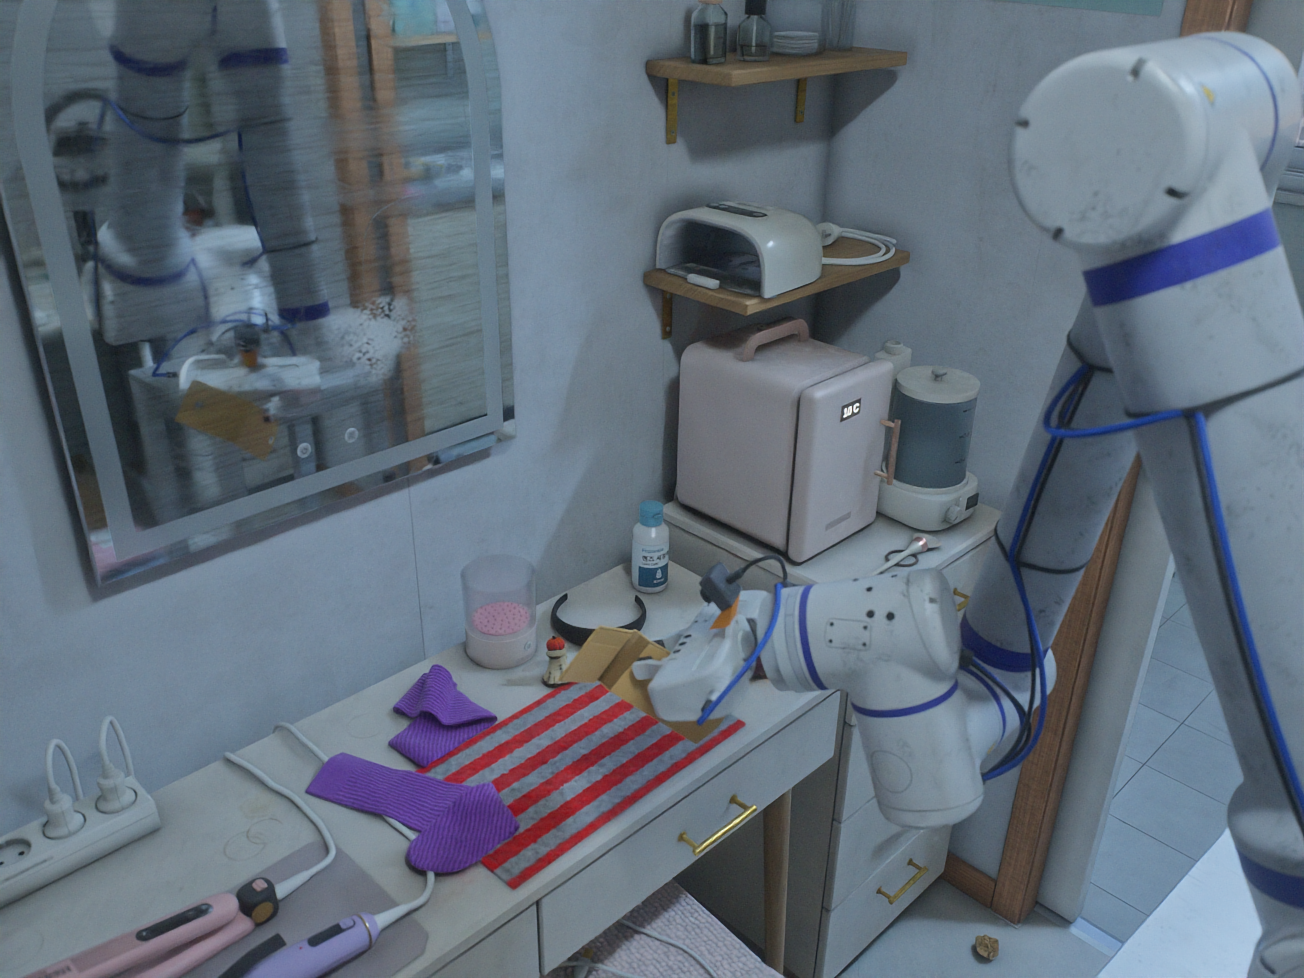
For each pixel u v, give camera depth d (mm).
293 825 1188
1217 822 2252
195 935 1007
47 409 1065
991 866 2019
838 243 1730
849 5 1676
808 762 1470
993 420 1725
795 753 1435
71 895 1099
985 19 1535
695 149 1568
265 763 1273
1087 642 1735
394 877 1126
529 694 1393
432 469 1426
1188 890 1119
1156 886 2099
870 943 1971
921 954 1952
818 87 1712
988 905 2042
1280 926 769
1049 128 695
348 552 1376
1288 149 780
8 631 1111
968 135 1606
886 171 1721
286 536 1304
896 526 1671
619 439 1661
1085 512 965
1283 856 746
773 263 1457
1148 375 721
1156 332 706
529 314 1454
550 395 1530
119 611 1187
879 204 1748
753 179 1677
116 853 1148
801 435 1469
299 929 1063
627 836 1221
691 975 1370
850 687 1023
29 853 1093
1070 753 1874
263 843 1164
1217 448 705
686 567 1719
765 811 1570
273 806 1212
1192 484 723
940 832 1967
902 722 996
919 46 1617
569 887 1172
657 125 1501
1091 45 1446
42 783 1191
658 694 1022
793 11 1615
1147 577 1686
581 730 1326
